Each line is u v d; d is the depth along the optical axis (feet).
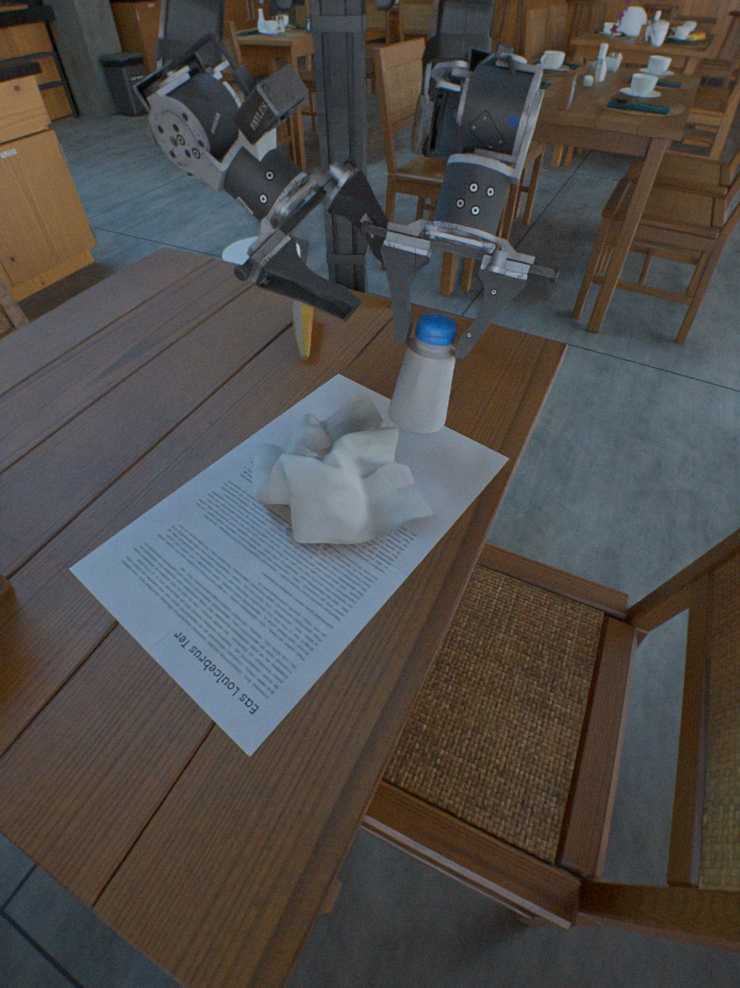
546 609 2.444
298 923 0.929
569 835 1.813
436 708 2.140
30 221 7.050
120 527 1.569
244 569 1.460
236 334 2.305
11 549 1.515
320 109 2.063
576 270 8.038
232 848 1.011
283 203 1.290
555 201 10.139
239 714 1.189
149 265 2.809
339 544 1.516
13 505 1.633
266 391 2.019
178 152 1.291
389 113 6.434
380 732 1.162
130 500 1.643
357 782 1.093
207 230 9.268
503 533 4.560
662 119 5.117
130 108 15.600
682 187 6.708
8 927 2.715
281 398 1.988
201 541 1.527
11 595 1.408
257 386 2.041
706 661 1.698
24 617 1.362
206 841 1.019
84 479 1.708
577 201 10.148
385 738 1.153
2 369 2.154
